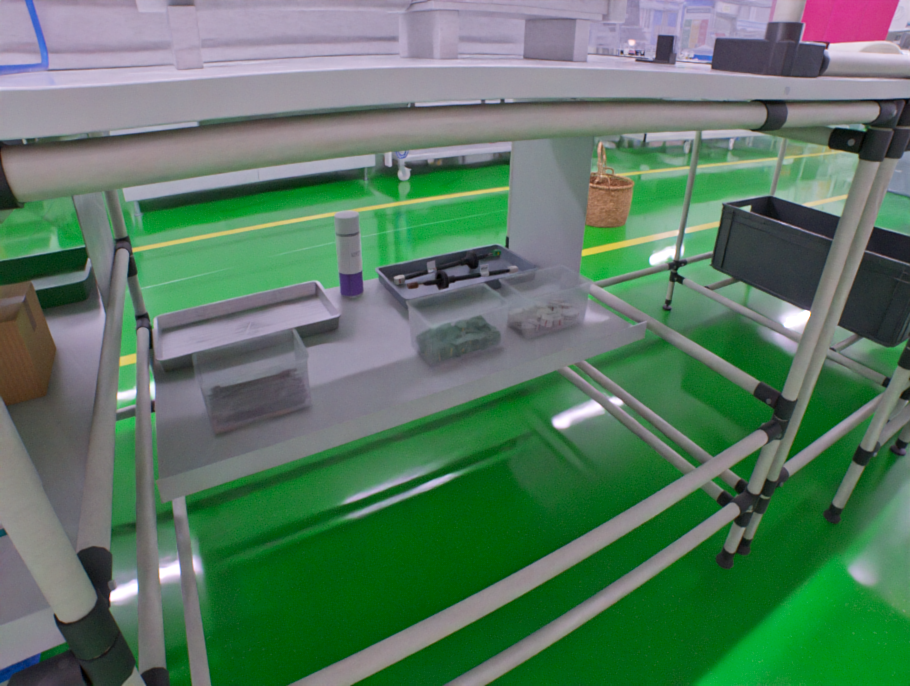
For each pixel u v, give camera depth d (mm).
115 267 968
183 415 922
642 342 2007
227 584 1080
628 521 754
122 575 1081
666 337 1161
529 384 1759
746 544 1143
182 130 281
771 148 6378
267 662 937
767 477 1060
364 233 3050
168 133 276
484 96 354
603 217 3178
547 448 1486
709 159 5428
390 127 335
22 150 244
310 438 851
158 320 1175
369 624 1017
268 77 281
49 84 245
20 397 638
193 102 267
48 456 556
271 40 547
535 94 373
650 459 1443
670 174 4654
